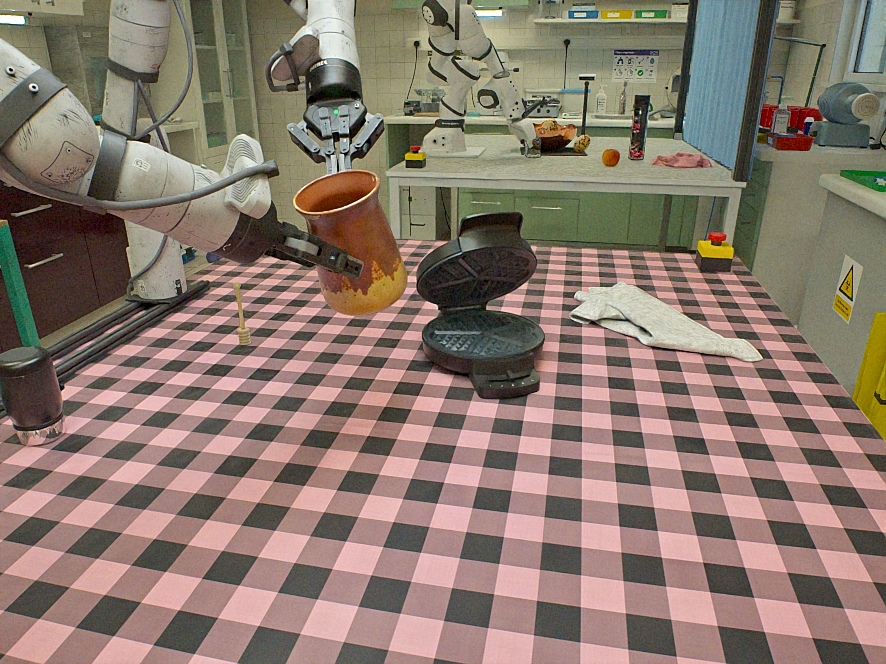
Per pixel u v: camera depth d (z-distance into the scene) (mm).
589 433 801
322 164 4938
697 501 672
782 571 575
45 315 2733
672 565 585
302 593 558
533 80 4387
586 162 2576
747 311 1195
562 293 1294
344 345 1059
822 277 1936
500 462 744
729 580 566
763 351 1026
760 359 990
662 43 4088
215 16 4078
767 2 1927
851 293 1727
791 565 582
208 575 577
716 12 2768
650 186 2225
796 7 3895
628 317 1099
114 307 3259
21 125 430
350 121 800
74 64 3317
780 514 650
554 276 1399
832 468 723
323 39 820
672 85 3942
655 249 3669
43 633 513
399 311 1204
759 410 849
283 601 549
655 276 1396
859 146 2638
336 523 645
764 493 683
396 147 4390
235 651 500
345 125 790
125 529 635
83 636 511
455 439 791
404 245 1647
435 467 735
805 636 506
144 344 1068
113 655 494
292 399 888
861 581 560
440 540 621
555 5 4180
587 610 538
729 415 838
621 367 975
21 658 489
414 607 543
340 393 904
